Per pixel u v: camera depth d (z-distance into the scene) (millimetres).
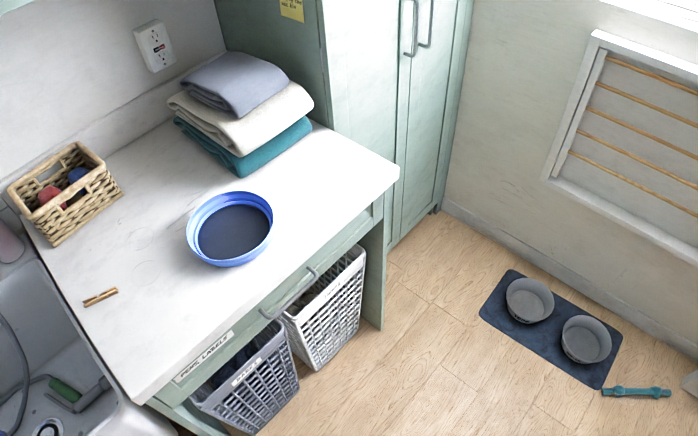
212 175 959
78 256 821
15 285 875
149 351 678
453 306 1691
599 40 1019
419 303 1711
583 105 1172
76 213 849
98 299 740
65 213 825
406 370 1527
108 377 697
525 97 1350
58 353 1042
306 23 863
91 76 914
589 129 1241
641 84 1042
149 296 751
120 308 736
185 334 698
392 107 1215
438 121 1511
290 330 1271
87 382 992
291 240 823
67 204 909
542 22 1149
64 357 1039
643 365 1453
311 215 863
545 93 1288
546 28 1152
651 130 1095
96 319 721
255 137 877
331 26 849
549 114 1324
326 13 819
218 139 900
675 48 933
